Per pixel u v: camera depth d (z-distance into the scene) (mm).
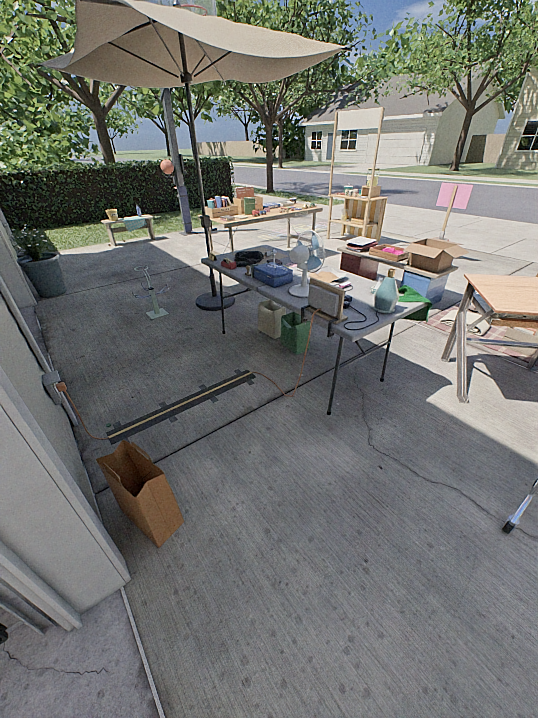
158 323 3398
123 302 3868
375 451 1952
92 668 1163
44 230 7244
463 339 2422
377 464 1874
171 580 1394
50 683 1133
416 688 1107
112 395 2432
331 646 1203
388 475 1811
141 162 8123
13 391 832
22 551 986
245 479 1805
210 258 2803
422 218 7663
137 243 6174
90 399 2398
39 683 1133
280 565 1436
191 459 1926
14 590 1068
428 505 1659
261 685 1119
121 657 1187
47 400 1597
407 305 1961
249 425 2150
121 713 1070
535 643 1200
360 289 2184
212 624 1264
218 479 1808
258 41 2267
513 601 1309
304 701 1086
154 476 1519
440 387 2444
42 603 1095
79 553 1135
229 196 9856
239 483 1785
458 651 1185
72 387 2521
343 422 2158
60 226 7514
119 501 1562
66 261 5286
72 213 7669
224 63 3144
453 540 1512
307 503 1679
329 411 2199
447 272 3352
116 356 2881
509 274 4437
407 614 1280
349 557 1458
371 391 2419
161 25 2539
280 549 1492
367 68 9584
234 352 2902
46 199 7260
